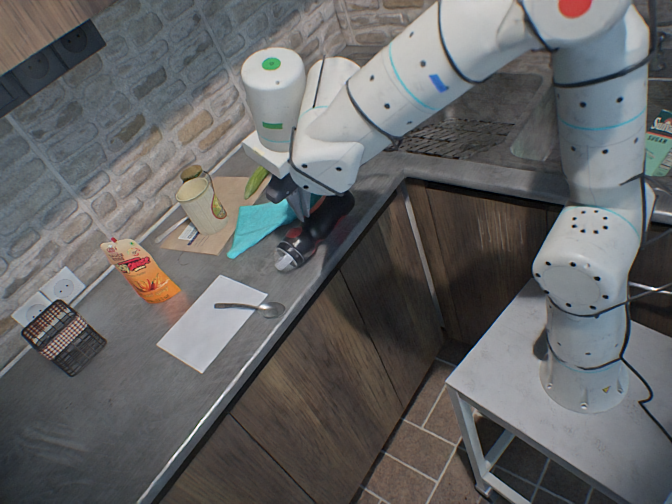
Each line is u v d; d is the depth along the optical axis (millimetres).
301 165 721
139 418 1015
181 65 1431
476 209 1287
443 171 1252
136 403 1044
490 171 1199
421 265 1568
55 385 1155
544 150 1415
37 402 1135
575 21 483
